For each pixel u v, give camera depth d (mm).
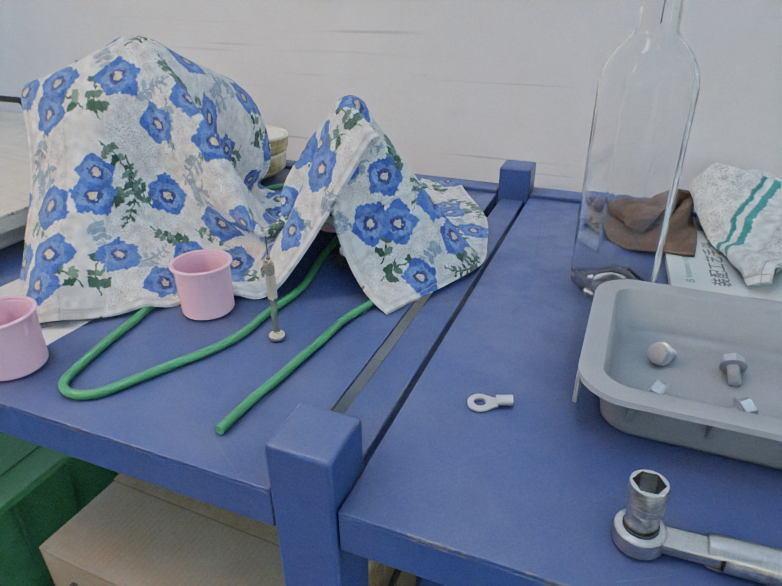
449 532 307
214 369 434
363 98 875
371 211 518
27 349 421
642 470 289
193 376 426
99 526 744
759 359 432
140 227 539
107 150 517
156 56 529
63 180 510
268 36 887
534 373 427
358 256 516
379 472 344
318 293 535
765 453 335
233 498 349
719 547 279
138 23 960
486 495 328
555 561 291
